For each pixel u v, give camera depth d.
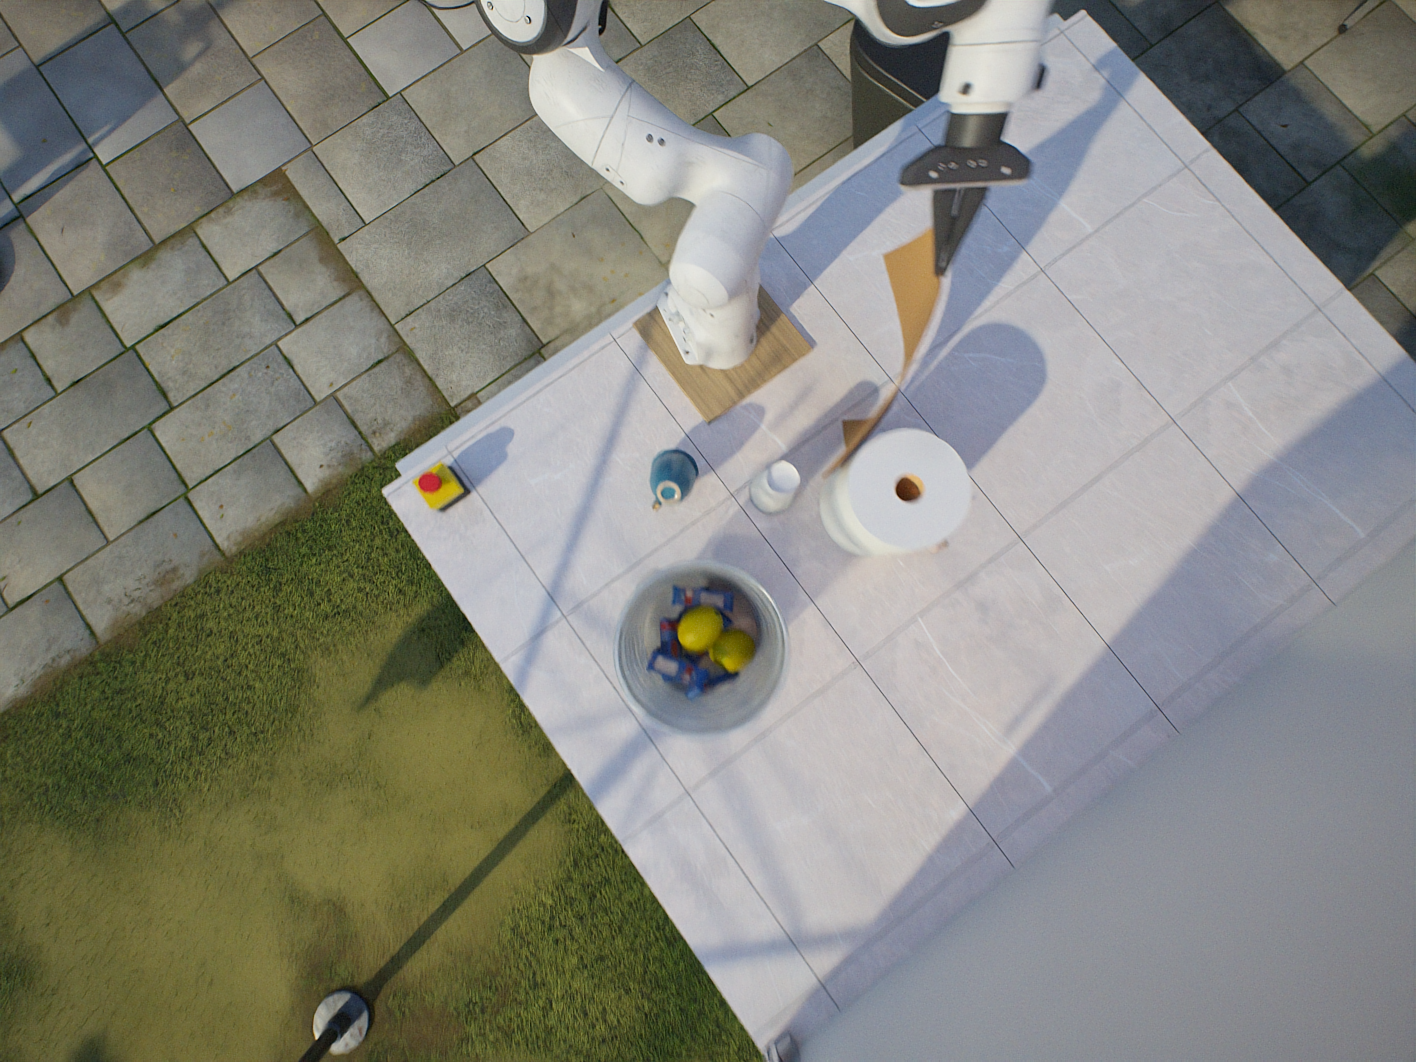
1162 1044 0.621
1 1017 1.676
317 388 1.918
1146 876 0.802
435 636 1.813
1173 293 1.101
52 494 1.873
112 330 1.949
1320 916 0.630
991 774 0.989
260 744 1.772
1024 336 1.090
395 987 1.684
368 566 1.842
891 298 1.101
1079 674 1.011
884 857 0.973
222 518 1.862
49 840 1.737
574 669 1.013
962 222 0.646
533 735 1.774
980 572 1.034
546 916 1.708
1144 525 1.044
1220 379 1.079
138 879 1.722
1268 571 1.033
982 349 1.087
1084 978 0.735
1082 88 1.157
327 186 2.012
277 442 1.894
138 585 1.835
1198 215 1.121
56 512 1.866
